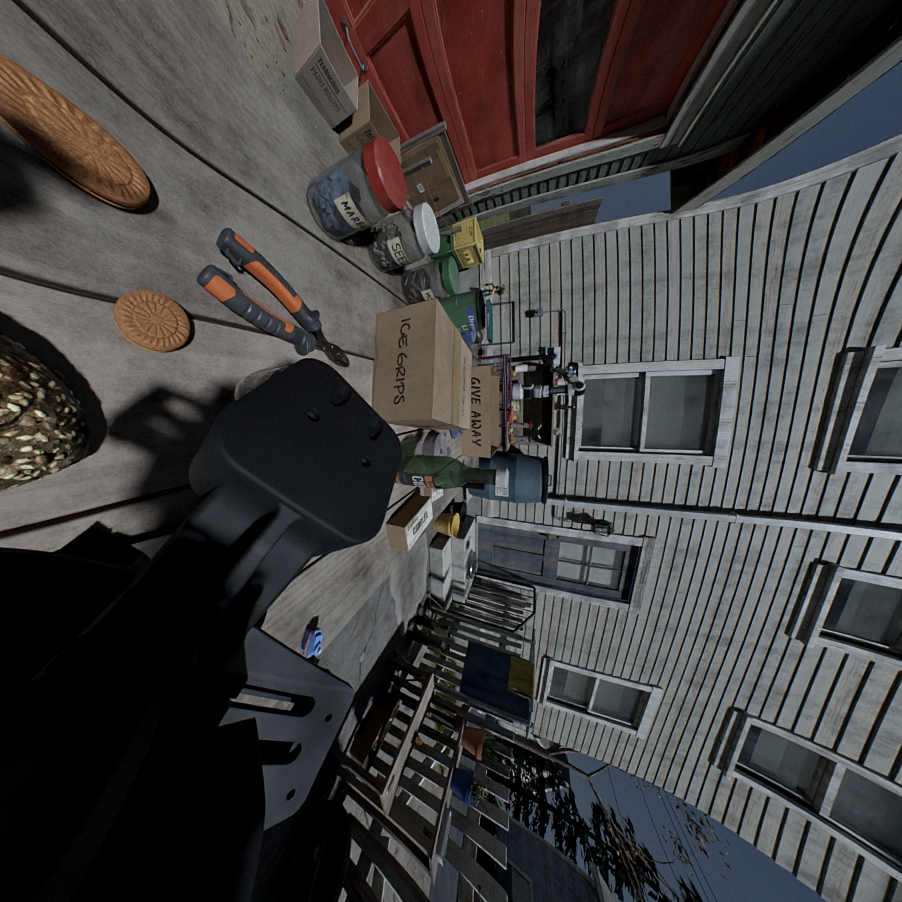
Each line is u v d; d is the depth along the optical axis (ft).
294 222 0.807
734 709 7.331
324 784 3.826
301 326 0.872
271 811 0.188
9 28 0.325
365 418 0.251
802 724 6.605
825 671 6.173
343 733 4.406
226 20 2.157
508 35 3.374
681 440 7.418
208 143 0.516
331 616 1.047
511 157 5.691
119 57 0.394
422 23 3.209
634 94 4.108
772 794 7.223
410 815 4.095
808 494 5.779
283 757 0.212
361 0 3.019
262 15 2.451
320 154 0.855
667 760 8.664
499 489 7.962
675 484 7.386
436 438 1.934
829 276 4.985
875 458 5.243
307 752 0.219
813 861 7.228
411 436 1.760
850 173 4.688
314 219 0.875
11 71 0.305
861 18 3.469
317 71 2.811
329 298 0.989
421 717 4.922
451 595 9.659
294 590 0.869
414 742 4.425
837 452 5.337
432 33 3.308
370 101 3.645
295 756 0.213
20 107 0.305
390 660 5.975
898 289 4.659
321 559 1.004
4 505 0.311
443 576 8.611
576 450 8.438
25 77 0.311
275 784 0.194
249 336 0.698
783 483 6.016
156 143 0.434
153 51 0.428
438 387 1.212
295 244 0.812
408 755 4.301
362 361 1.219
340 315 1.057
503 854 3.619
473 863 3.549
